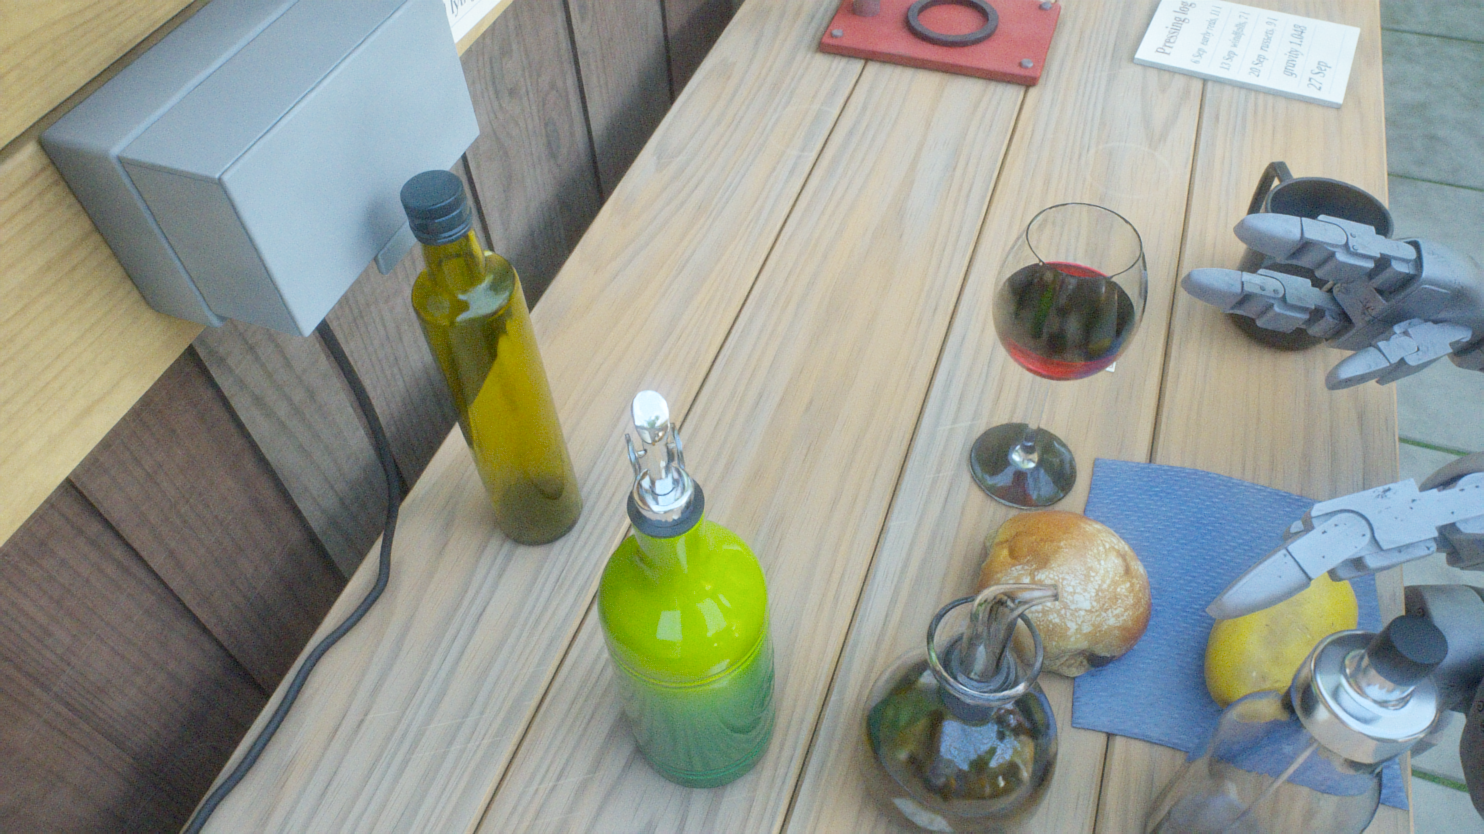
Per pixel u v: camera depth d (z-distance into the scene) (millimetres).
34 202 454
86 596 603
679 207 910
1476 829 1347
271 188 446
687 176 937
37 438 483
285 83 463
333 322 749
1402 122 2310
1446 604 797
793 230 883
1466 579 1579
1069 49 1041
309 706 626
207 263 474
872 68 1034
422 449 905
